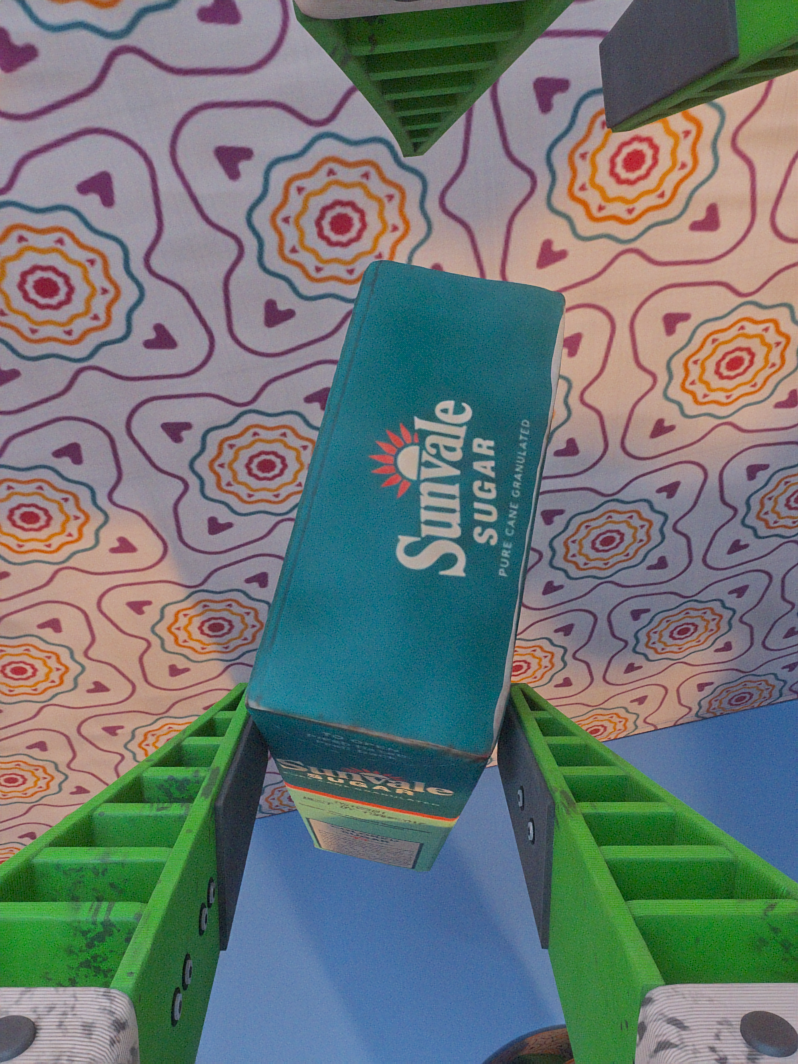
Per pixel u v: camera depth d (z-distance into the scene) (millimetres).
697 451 336
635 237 263
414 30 92
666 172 249
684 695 476
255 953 450
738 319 293
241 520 322
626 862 101
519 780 139
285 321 264
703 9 128
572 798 115
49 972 90
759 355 306
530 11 90
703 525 370
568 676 441
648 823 113
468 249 257
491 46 104
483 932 442
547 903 119
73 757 420
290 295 258
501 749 159
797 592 420
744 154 249
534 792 126
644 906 91
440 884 460
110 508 307
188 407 281
